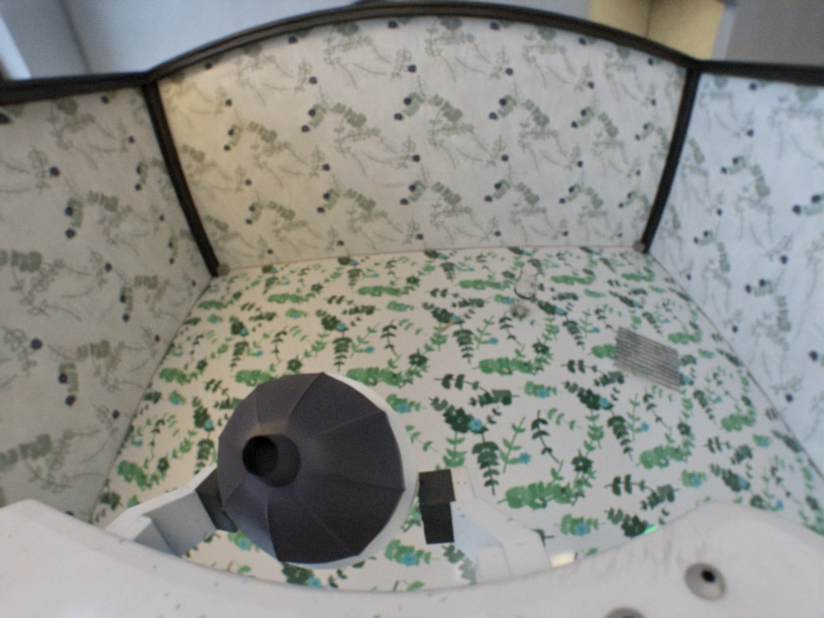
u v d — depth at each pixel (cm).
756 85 36.8
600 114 70.0
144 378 60.2
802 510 25.2
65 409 33.8
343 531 5.4
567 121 72.8
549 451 49.9
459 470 7.7
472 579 33.8
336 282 92.2
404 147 78.9
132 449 46.7
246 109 65.1
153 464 45.1
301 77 61.7
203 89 57.8
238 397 60.9
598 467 45.7
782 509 27.1
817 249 32.4
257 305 85.7
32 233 28.4
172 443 49.9
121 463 43.4
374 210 92.1
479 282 89.2
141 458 45.6
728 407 47.9
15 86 18.6
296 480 5.4
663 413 51.3
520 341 71.3
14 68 39.5
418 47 59.1
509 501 43.6
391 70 63.3
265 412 6.4
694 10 136.3
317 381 7.7
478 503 6.2
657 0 167.2
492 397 60.3
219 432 53.6
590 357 65.8
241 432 6.1
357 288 89.4
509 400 59.4
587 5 79.1
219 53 51.1
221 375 65.6
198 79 55.4
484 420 56.4
